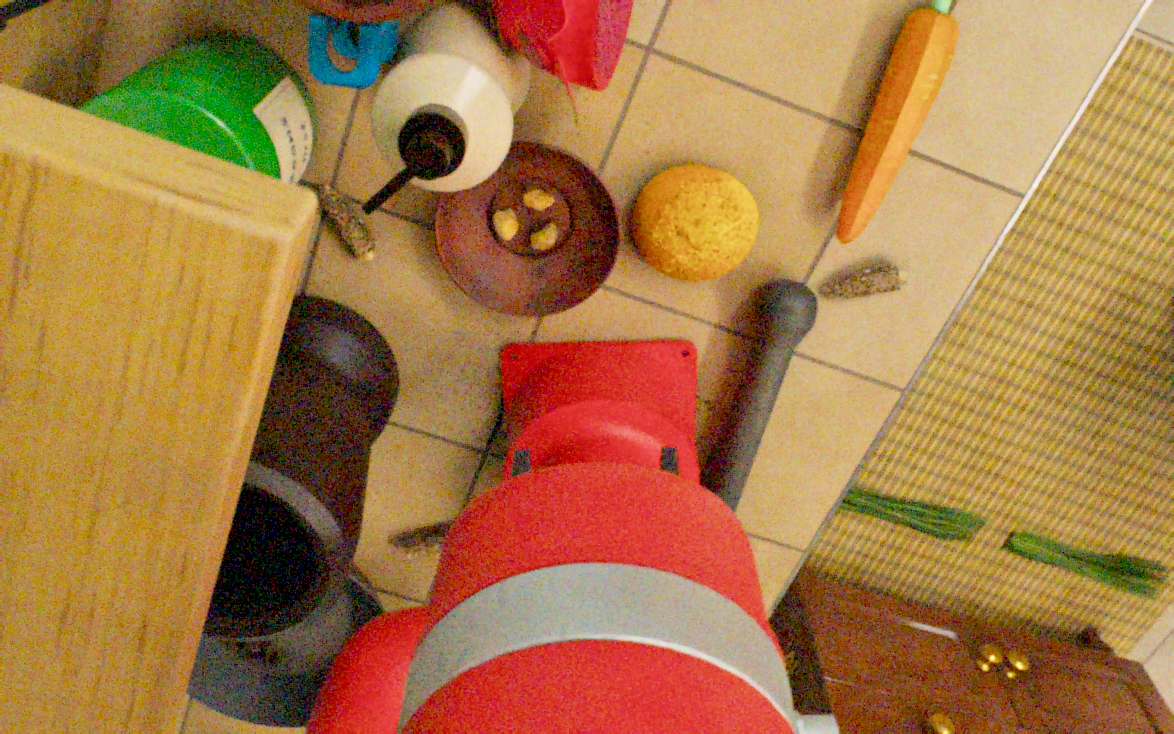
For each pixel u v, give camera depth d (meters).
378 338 0.691
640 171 0.647
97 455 0.171
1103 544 1.699
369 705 0.465
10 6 0.440
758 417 0.695
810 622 1.522
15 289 0.157
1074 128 1.364
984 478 1.635
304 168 0.620
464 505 0.772
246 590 0.593
